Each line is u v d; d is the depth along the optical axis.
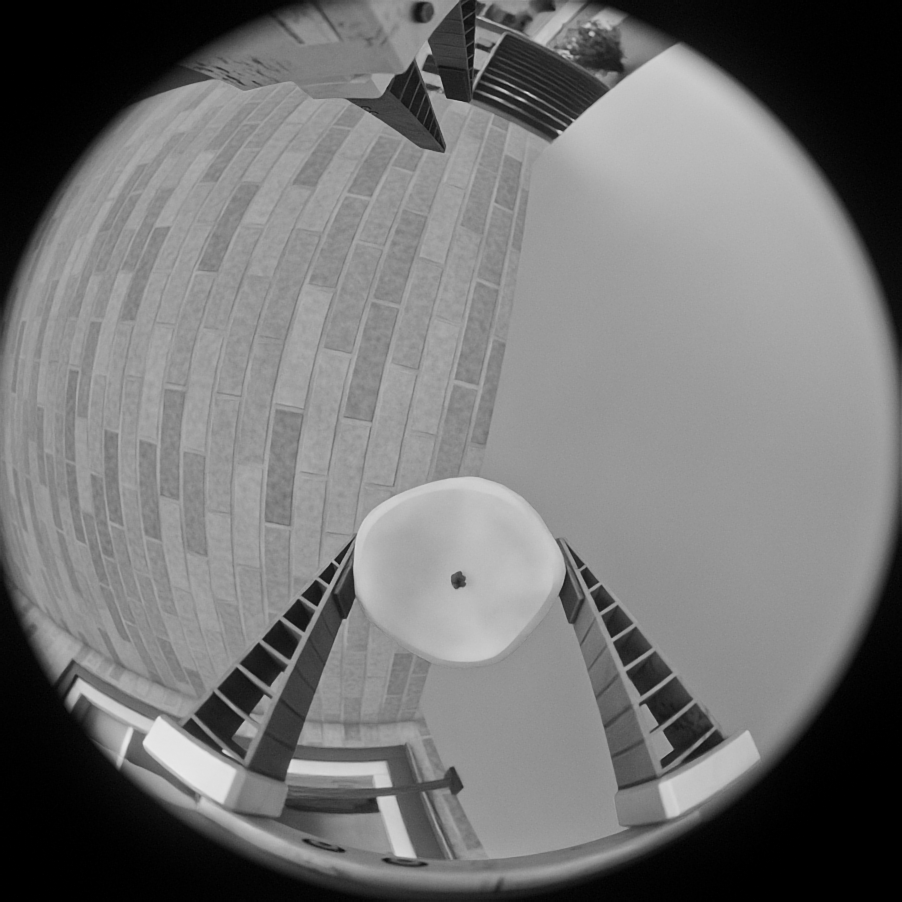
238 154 0.309
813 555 0.060
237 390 0.434
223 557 0.456
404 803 0.347
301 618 0.069
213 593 0.451
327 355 0.482
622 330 0.258
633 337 0.244
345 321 0.482
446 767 0.341
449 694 0.431
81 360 0.260
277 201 0.384
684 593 0.148
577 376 0.323
